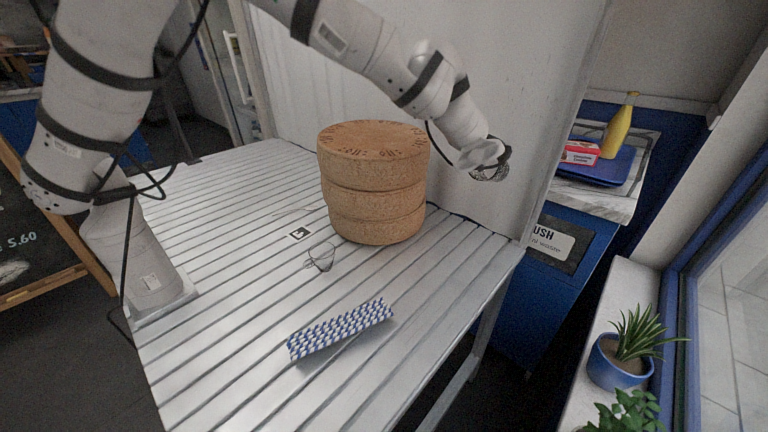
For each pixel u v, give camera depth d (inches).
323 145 25.66
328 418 17.16
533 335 40.48
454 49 14.38
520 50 23.35
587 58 19.91
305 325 22.75
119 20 10.31
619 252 47.95
